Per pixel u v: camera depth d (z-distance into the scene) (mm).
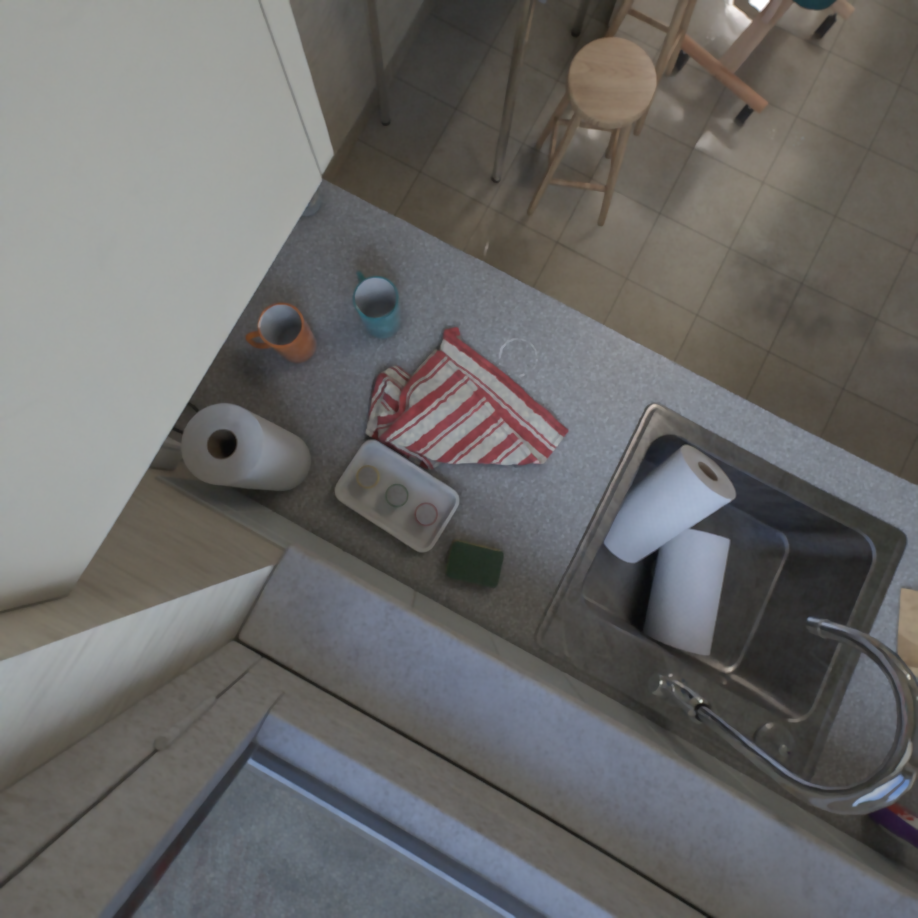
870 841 763
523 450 803
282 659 524
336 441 823
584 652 786
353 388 833
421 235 864
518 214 1840
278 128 237
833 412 1767
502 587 799
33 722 249
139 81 166
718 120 1888
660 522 809
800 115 1892
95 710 306
